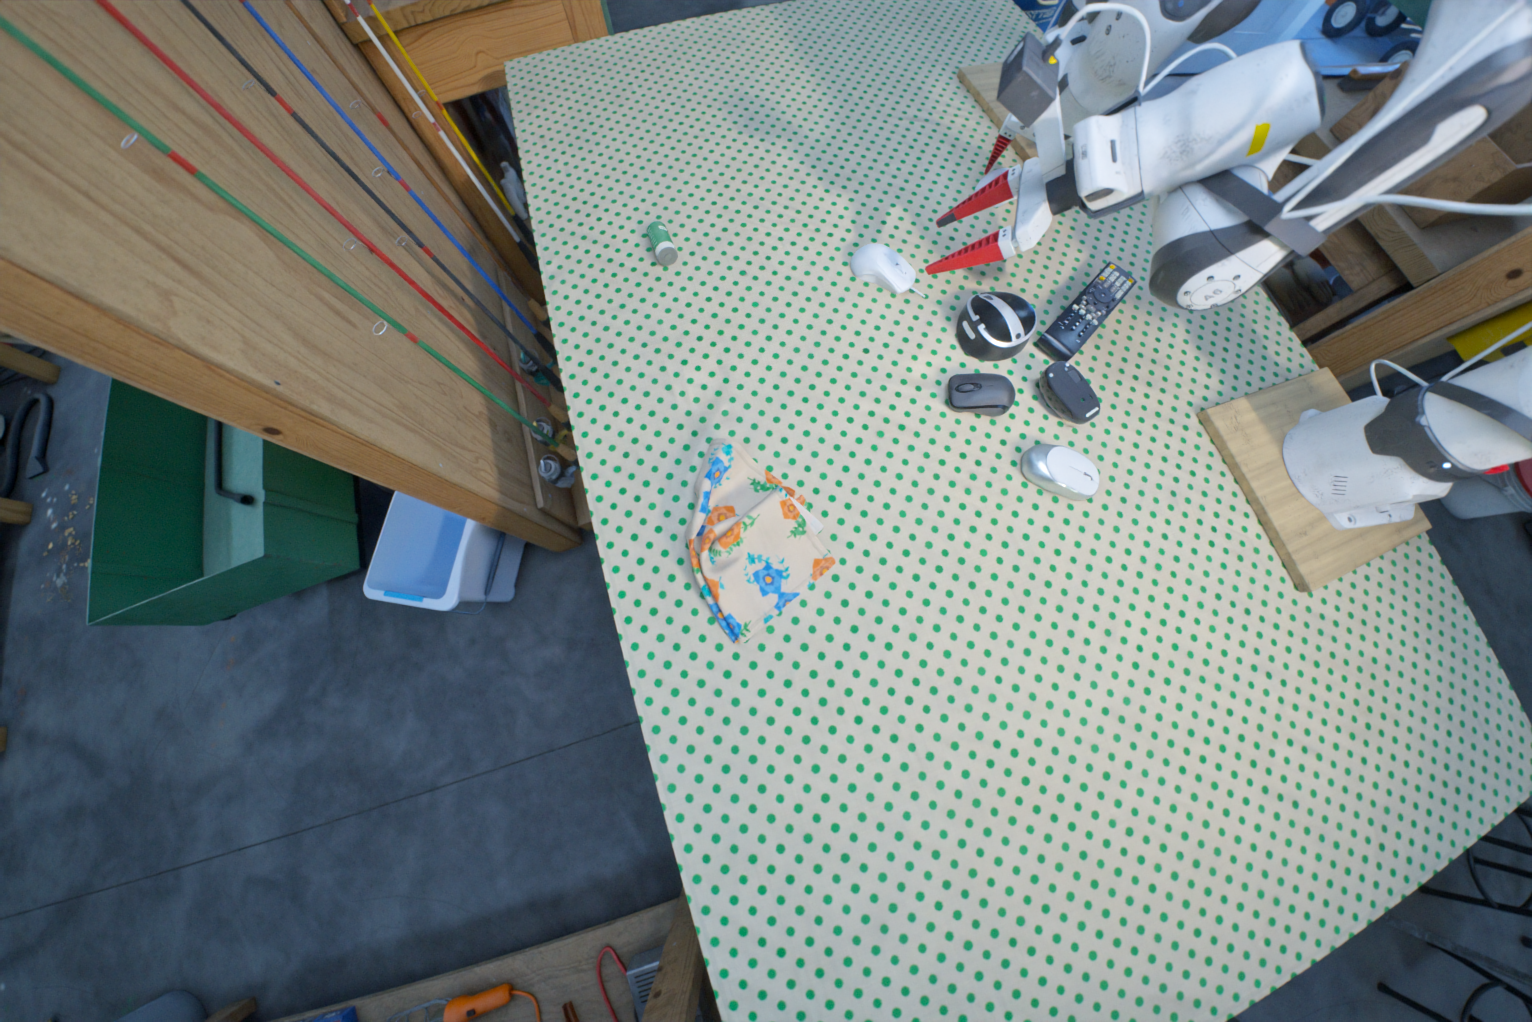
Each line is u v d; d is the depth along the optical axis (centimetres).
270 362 45.3
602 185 67.0
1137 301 61.6
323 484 101.7
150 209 35.0
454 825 114.9
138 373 36.4
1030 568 50.7
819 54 77.0
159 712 120.9
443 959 105.8
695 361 57.9
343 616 130.0
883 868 42.4
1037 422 55.9
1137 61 37.3
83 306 29.4
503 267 94.3
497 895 110.4
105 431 91.2
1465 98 20.9
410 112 93.3
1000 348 55.8
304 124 45.0
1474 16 19.5
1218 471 54.2
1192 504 53.0
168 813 113.2
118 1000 98.7
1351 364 75.9
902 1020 38.7
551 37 90.3
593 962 92.3
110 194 31.6
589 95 73.6
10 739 116.9
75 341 31.3
